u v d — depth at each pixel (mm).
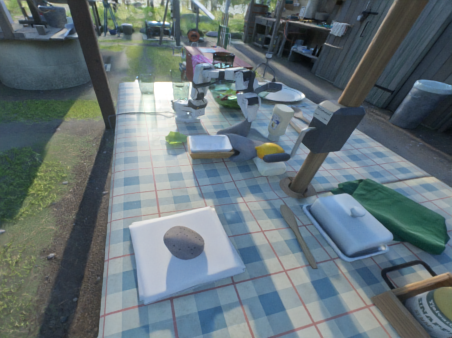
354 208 461
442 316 303
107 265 404
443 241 484
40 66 2477
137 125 813
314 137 461
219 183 602
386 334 350
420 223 523
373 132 2449
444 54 2416
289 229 498
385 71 2934
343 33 3491
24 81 2542
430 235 497
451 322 296
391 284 377
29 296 925
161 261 400
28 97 2451
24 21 2835
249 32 6642
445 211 583
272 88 649
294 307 371
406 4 302
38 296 927
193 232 427
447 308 299
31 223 1200
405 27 319
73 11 1399
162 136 769
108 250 428
